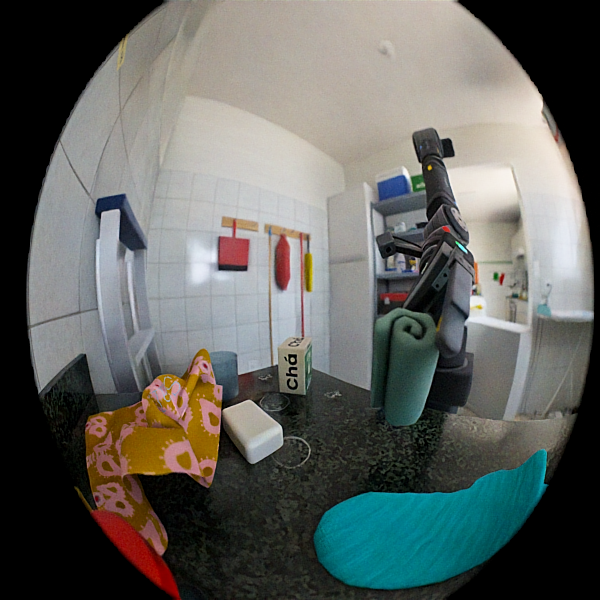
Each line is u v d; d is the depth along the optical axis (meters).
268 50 0.653
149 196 0.686
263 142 1.412
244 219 1.333
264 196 1.465
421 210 1.551
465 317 0.097
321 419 0.232
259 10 0.295
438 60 0.456
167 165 0.853
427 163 0.330
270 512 0.095
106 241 0.190
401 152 1.621
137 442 0.062
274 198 1.537
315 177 1.900
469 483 0.071
